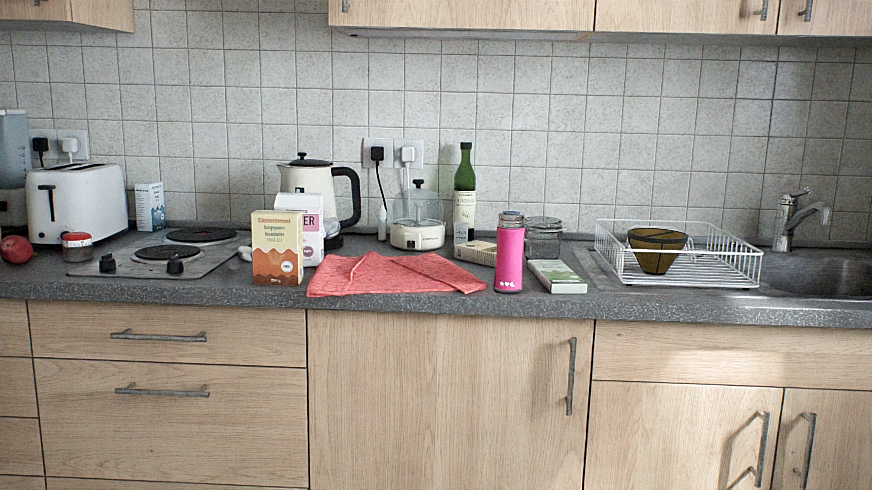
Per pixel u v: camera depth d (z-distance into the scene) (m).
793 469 1.478
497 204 1.968
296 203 1.562
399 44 1.888
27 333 1.490
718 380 1.444
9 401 1.526
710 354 1.433
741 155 1.910
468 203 1.885
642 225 1.962
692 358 1.437
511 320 1.436
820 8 1.520
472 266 1.636
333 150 1.956
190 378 1.495
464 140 1.934
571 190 1.950
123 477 1.553
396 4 1.557
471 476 1.515
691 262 1.677
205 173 1.986
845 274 1.810
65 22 1.634
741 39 1.660
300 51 1.903
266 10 1.885
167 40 1.913
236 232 1.872
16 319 1.484
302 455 1.522
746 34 1.543
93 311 1.473
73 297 1.427
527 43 1.873
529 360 1.453
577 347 1.442
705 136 1.903
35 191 1.669
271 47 1.904
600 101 1.896
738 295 1.432
